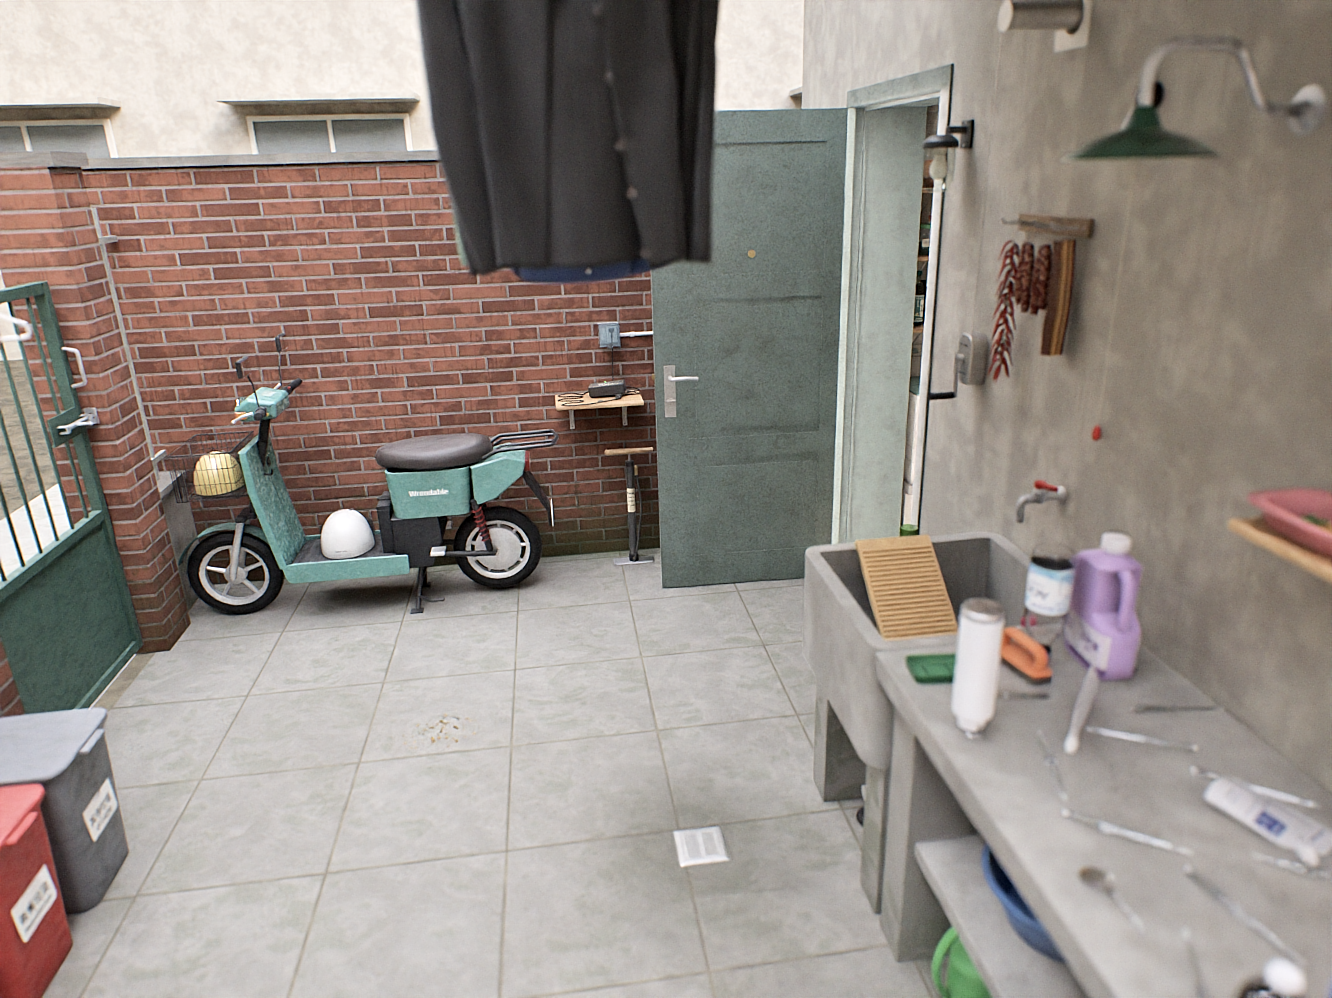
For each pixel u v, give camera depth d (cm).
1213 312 170.4
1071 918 127.6
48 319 313.9
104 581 339.9
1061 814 147.9
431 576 430.6
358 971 216.9
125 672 353.1
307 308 392.0
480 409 418.6
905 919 210.5
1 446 668.3
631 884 241.3
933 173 263.0
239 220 376.0
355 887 242.7
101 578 337.9
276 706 327.3
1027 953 173.1
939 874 193.0
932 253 289.9
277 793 280.8
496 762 293.0
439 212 386.7
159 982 215.2
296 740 307.2
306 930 229.3
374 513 428.0
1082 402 215.2
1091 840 142.1
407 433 417.3
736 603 396.0
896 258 377.0
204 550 383.5
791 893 236.9
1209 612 177.5
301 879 245.9
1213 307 170.4
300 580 379.9
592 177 150.3
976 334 260.2
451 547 439.7
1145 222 187.8
